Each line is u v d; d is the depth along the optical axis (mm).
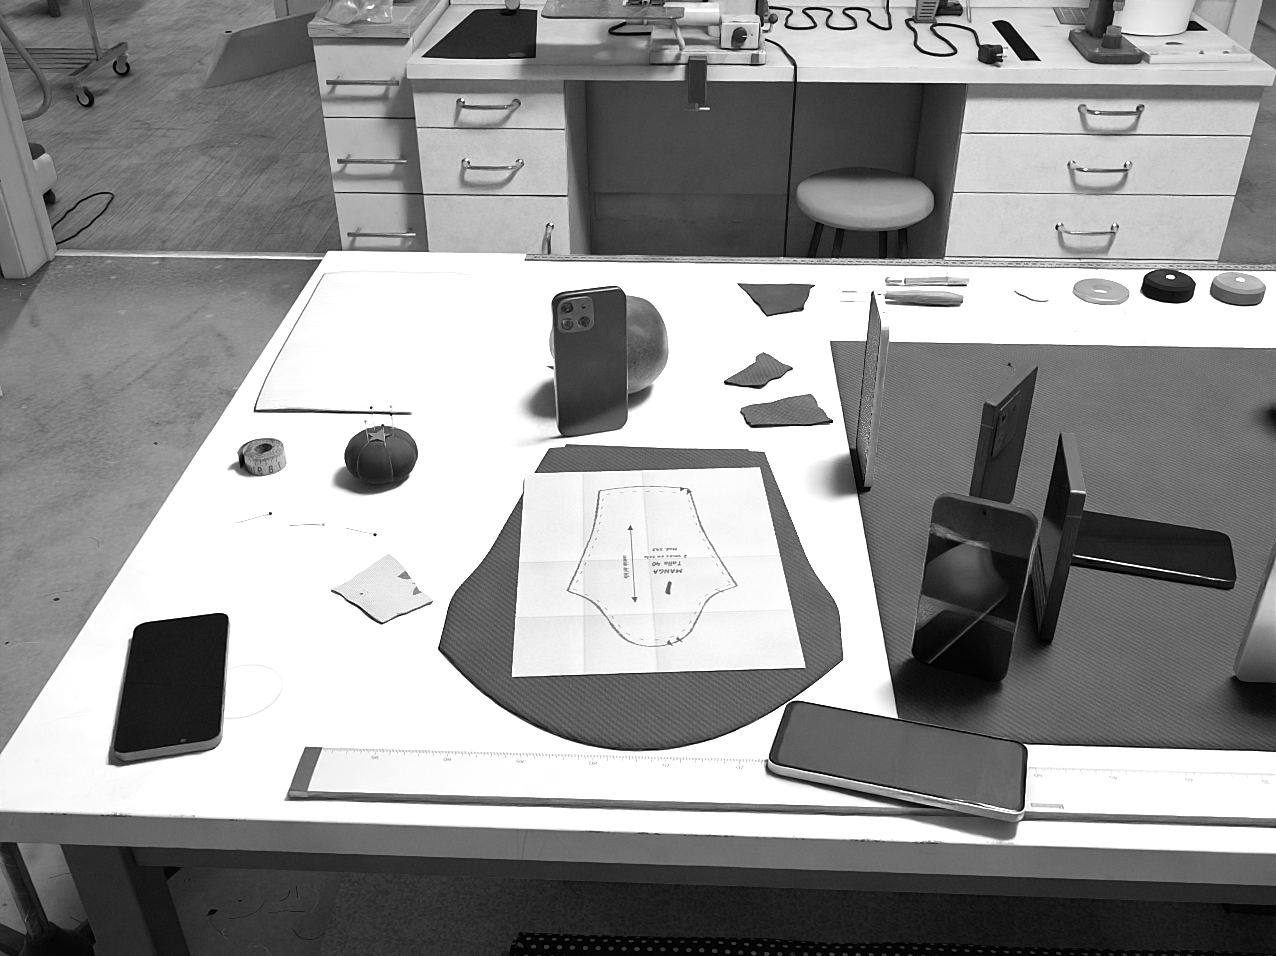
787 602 1002
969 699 909
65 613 2423
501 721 895
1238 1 3176
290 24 5700
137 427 3019
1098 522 1081
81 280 3750
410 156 3016
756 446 1210
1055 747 871
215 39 6201
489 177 2946
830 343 1390
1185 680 926
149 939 956
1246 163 4585
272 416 1263
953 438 1219
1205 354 1363
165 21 6525
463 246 3043
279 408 1268
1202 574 1021
